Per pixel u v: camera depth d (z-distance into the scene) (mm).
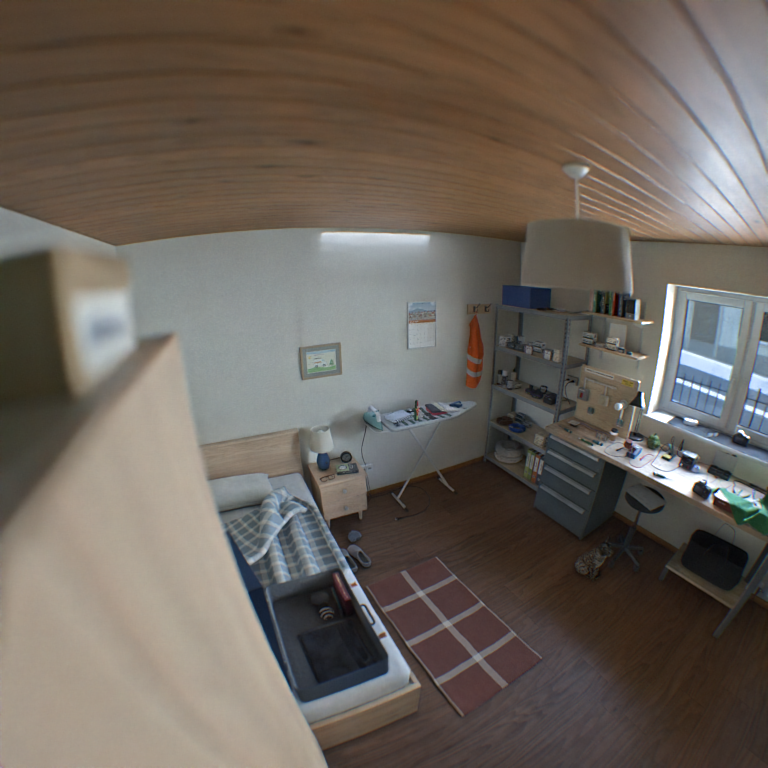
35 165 516
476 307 3251
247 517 2137
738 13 178
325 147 844
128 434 204
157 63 341
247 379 2588
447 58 416
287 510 2205
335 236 2567
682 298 2098
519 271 3450
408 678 1244
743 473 1620
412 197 1550
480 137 758
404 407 3277
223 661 269
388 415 3017
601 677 1346
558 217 1775
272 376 2669
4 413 165
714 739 826
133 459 204
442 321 3198
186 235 2061
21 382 175
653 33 259
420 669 1601
